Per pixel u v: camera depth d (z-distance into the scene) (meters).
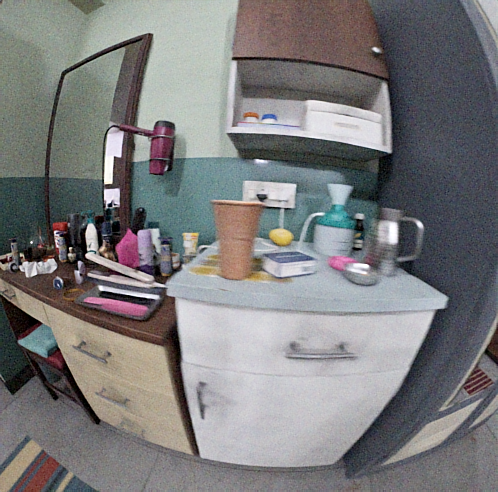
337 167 0.655
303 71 0.468
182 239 0.782
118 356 0.399
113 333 0.381
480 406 0.237
